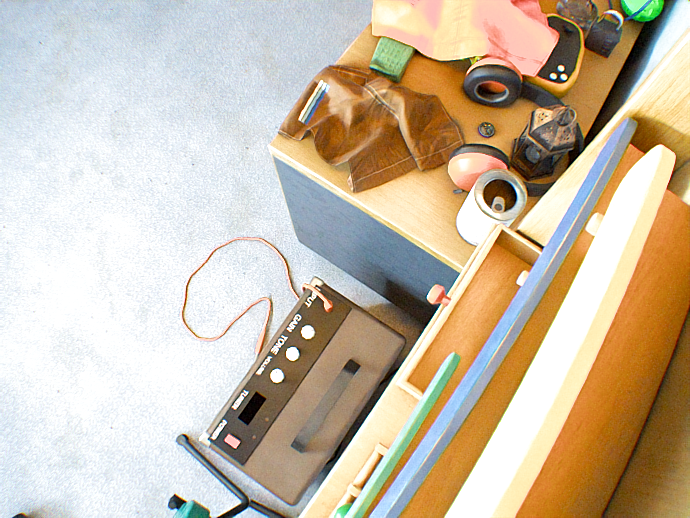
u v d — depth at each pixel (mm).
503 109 810
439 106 807
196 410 1229
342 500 507
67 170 1396
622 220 196
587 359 160
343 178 779
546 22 806
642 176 203
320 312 947
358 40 844
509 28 785
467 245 752
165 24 1523
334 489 518
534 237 535
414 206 767
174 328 1281
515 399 192
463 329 550
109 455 1198
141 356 1263
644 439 182
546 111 677
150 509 1166
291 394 909
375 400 1236
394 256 889
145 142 1415
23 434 1207
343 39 1500
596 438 184
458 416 283
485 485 161
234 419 898
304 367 921
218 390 1242
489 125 798
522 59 792
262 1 1541
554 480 177
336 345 933
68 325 1282
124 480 1183
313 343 932
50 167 1399
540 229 513
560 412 153
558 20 813
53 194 1377
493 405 315
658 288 209
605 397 190
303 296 959
